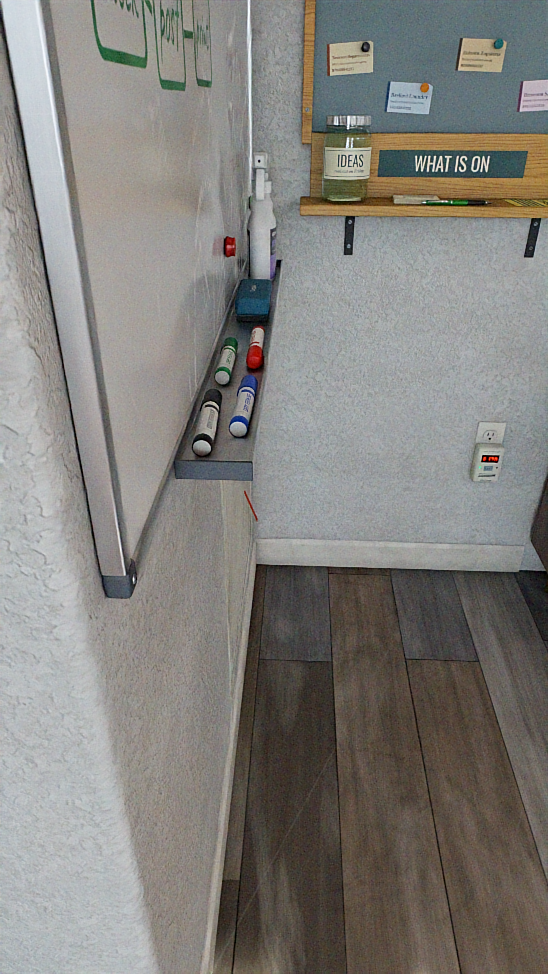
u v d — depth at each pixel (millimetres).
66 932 563
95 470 356
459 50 1212
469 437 1644
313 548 1842
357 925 1058
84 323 312
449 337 1509
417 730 1386
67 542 346
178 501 660
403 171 1313
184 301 588
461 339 1511
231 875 1125
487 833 1191
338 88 1253
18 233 272
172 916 689
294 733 1378
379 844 1173
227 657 1206
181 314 575
